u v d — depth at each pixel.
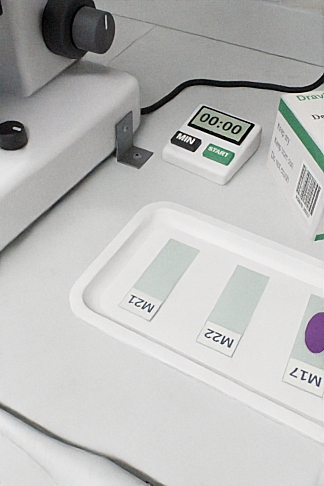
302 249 0.401
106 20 0.397
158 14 0.667
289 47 0.614
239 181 0.457
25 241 0.397
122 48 0.630
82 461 0.259
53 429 0.294
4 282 0.368
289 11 0.587
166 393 0.312
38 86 0.429
